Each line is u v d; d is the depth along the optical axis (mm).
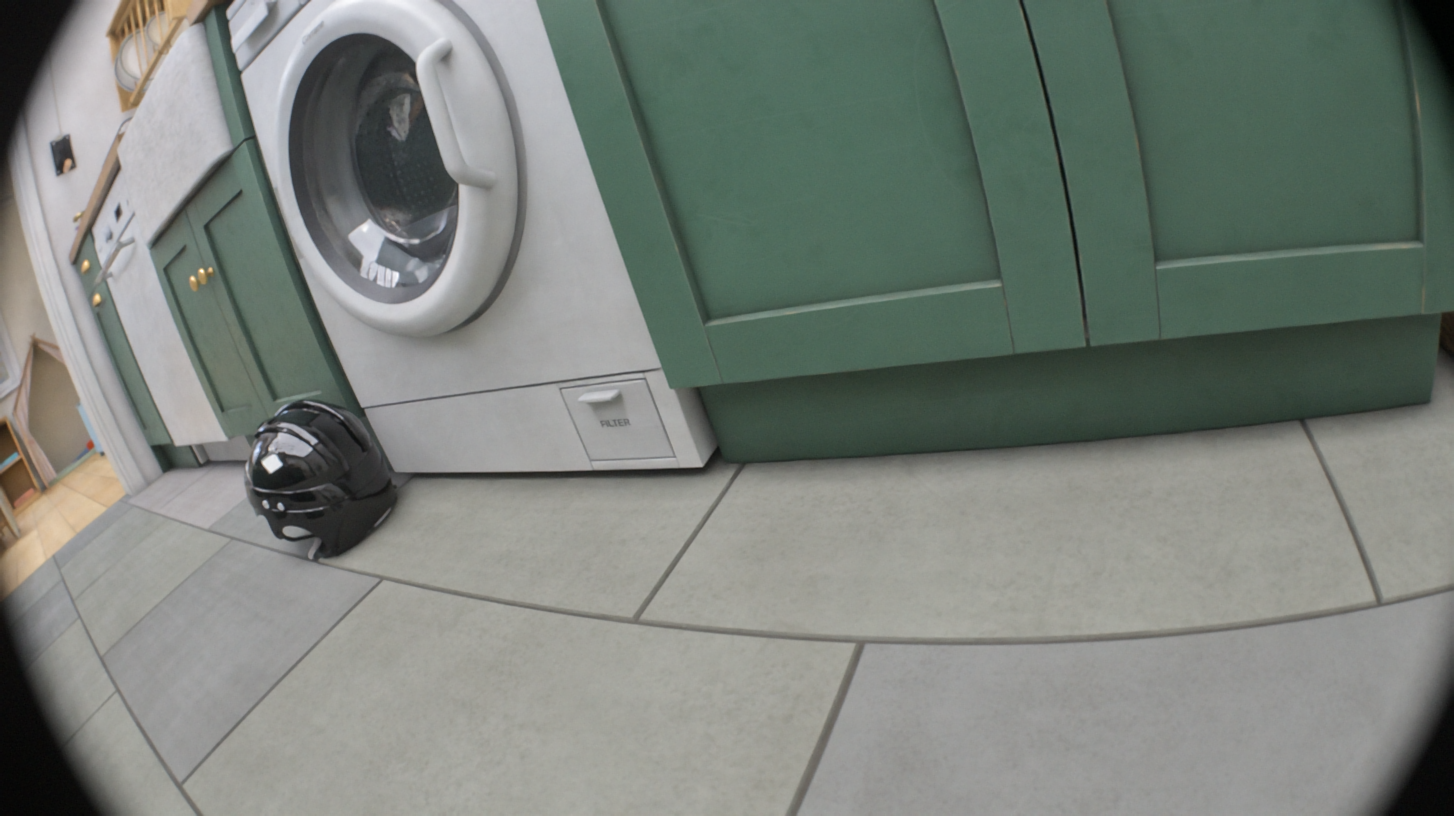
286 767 462
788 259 591
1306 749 245
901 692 420
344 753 475
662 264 629
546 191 663
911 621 478
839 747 393
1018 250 500
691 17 514
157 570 1003
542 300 732
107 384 1658
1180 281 455
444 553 773
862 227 552
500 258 698
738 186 575
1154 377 546
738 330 633
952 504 590
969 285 535
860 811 343
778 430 732
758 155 555
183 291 1116
